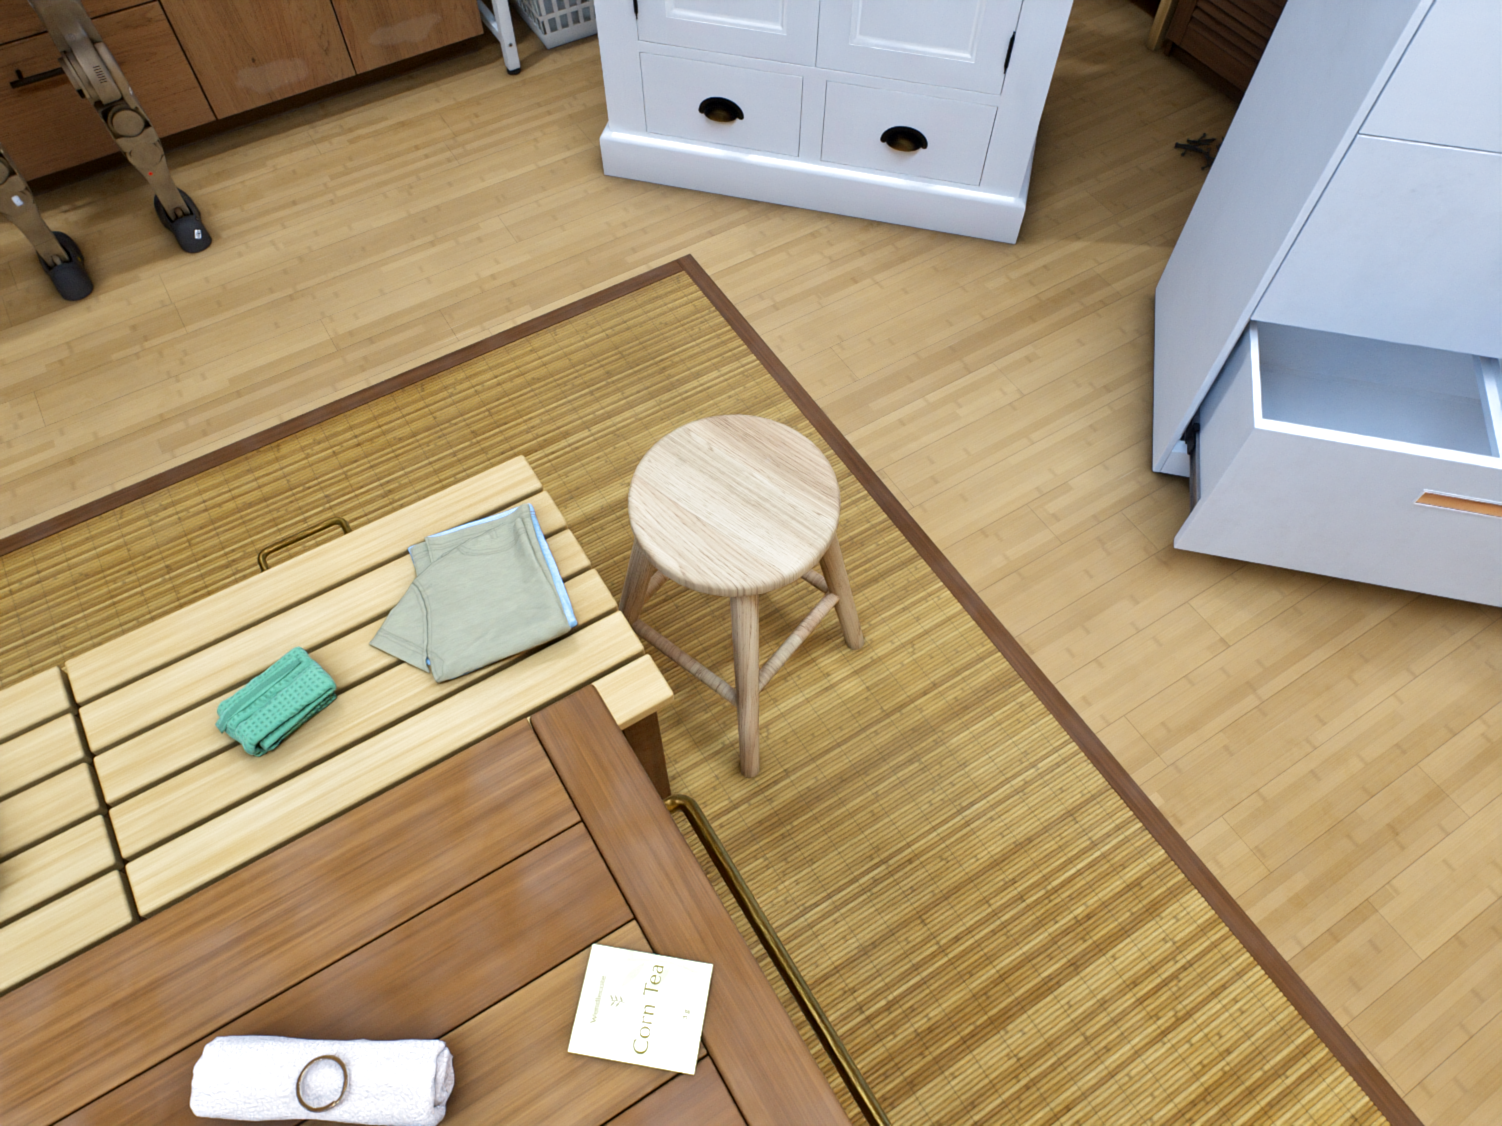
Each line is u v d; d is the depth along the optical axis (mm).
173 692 1092
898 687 1573
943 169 2008
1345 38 1266
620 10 1892
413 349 1929
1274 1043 1314
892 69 1861
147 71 2022
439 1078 599
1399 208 1274
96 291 2003
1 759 1052
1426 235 1297
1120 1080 1291
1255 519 1520
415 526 1205
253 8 2040
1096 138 2273
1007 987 1347
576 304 1993
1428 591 1573
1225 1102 1278
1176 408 1703
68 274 1959
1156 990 1346
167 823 1018
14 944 957
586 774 736
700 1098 629
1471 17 1078
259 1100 592
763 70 1924
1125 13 2530
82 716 1077
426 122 2285
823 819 1464
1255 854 1441
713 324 1969
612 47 1959
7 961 949
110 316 1968
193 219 2038
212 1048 605
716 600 1650
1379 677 1586
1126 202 2162
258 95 2168
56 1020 649
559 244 2082
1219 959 1368
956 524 1730
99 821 1019
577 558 1184
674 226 2113
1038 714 1550
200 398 1863
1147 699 1564
